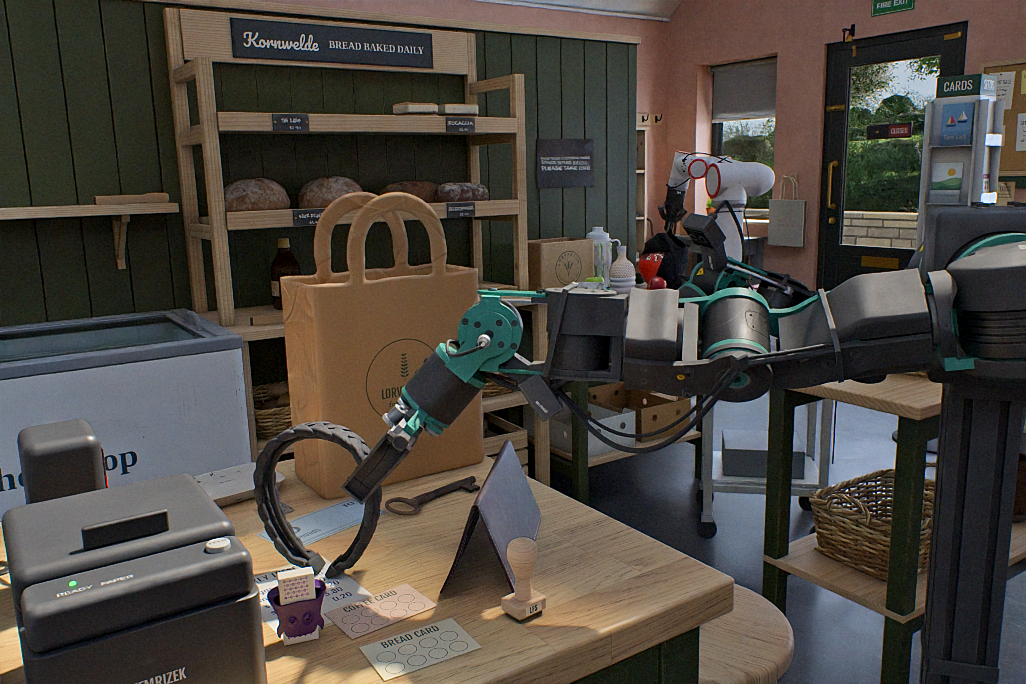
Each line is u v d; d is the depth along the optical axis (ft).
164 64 8.483
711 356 2.251
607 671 2.466
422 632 2.312
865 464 11.936
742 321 2.286
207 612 1.824
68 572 1.815
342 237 9.755
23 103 7.858
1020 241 2.216
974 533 2.622
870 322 2.101
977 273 2.011
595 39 11.393
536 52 10.952
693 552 9.322
